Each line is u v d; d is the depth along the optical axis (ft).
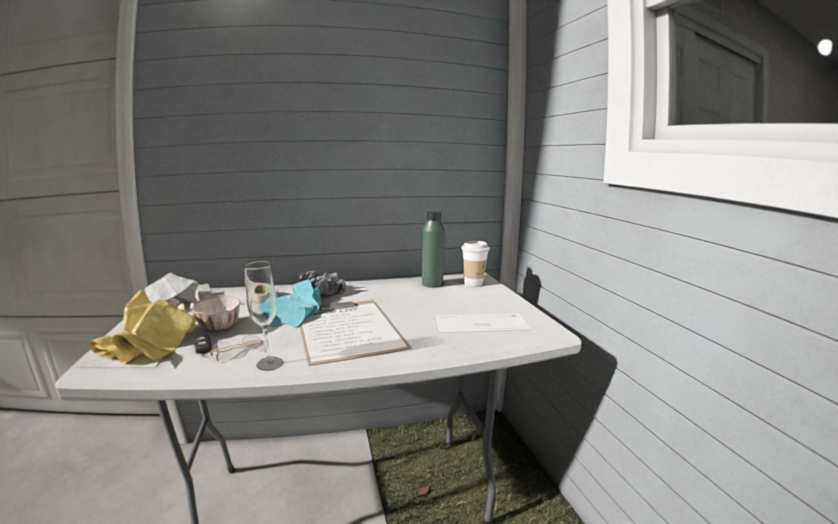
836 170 1.300
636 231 2.877
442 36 4.181
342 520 3.444
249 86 3.694
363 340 2.743
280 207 4.087
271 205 4.052
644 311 2.801
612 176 3.038
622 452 2.953
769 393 1.706
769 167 1.681
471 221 4.807
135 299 2.430
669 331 2.539
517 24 4.342
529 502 3.747
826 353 1.390
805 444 1.428
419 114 4.319
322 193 4.196
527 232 4.647
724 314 2.073
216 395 2.061
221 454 4.174
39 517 2.433
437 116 4.386
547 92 3.999
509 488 3.893
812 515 1.280
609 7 2.789
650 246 2.732
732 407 1.952
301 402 4.663
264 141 3.879
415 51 4.135
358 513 3.560
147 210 3.622
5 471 2.779
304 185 4.116
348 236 4.391
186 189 3.720
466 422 5.268
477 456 4.552
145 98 3.358
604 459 3.183
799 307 1.567
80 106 3.524
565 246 3.878
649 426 2.672
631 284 2.949
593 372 3.429
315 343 2.653
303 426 4.746
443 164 4.537
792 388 1.564
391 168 4.366
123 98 3.234
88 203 3.816
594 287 3.430
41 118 3.359
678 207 2.442
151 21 3.176
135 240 3.595
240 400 4.407
